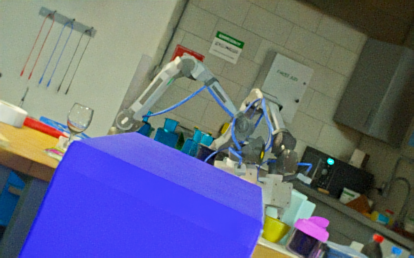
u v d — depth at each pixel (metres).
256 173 4.017
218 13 9.390
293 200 4.116
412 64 9.448
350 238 8.661
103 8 6.569
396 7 9.980
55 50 6.512
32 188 3.484
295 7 9.630
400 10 10.000
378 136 9.455
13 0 6.373
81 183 2.074
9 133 3.853
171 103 9.384
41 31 6.462
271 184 3.979
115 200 2.072
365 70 9.777
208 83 4.049
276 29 9.604
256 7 9.502
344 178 9.475
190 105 9.448
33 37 6.452
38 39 6.464
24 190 3.511
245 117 4.020
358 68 9.878
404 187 9.339
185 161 2.824
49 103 6.555
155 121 9.362
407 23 10.048
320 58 9.802
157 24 6.704
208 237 2.065
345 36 9.850
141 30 6.675
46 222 2.077
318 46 9.774
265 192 3.986
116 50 6.642
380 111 9.419
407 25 10.052
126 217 2.071
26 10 6.410
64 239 2.076
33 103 6.521
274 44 9.622
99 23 6.576
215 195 2.230
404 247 8.320
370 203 9.389
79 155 2.098
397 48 9.494
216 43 9.428
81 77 6.596
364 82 9.725
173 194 2.095
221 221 2.084
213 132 9.566
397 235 8.135
